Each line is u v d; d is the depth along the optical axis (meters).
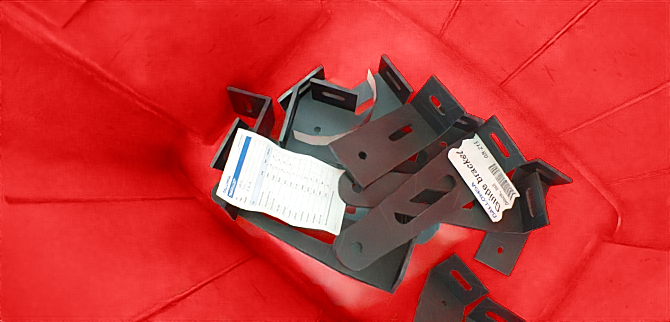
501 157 0.359
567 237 0.378
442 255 0.377
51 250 0.142
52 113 0.214
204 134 0.384
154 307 0.170
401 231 0.290
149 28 0.218
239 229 0.381
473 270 0.375
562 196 0.385
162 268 0.213
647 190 0.320
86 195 0.209
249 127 0.393
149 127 0.332
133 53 0.221
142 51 0.227
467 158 0.354
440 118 0.355
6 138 0.170
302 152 0.367
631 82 0.244
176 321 0.178
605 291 0.306
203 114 0.350
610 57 0.244
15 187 0.150
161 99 0.280
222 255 0.303
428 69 0.406
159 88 0.269
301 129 0.373
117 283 0.166
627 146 0.302
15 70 0.167
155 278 0.198
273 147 0.344
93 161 0.255
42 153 0.199
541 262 0.375
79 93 0.229
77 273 0.146
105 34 0.189
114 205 0.230
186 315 0.190
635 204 0.353
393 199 0.301
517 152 0.341
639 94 0.246
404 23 0.413
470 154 0.358
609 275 0.316
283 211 0.337
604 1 0.209
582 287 0.343
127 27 0.201
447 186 0.341
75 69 0.213
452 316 0.335
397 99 0.397
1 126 0.169
